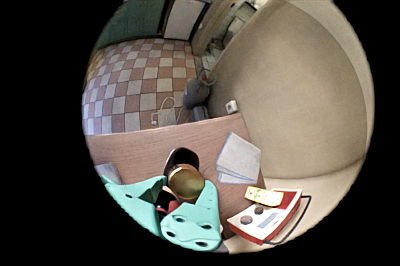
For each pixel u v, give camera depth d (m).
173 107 0.847
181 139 0.177
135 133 0.116
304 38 0.226
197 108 0.778
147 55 0.810
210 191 0.050
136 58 0.688
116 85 0.450
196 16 0.916
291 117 0.345
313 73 0.242
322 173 0.175
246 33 0.470
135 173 0.078
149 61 0.815
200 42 1.119
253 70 0.482
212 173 0.179
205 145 0.203
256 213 0.119
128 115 0.510
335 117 0.176
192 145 0.185
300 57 0.271
